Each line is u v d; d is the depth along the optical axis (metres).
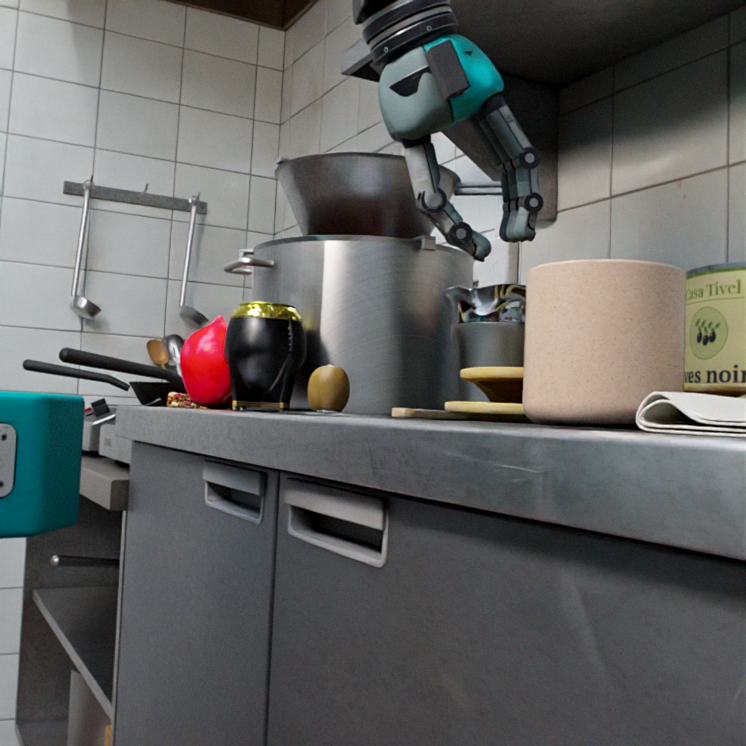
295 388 0.986
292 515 0.694
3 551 2.018
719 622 0.332
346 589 0.603
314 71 2.210
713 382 0.780
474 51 0.559
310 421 0.622
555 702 0.409
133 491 1.151
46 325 2.084
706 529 0.314
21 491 0.473
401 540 0.543
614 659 0.379
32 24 2.091
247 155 2.345
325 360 0.975
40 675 2.025
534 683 0.424
